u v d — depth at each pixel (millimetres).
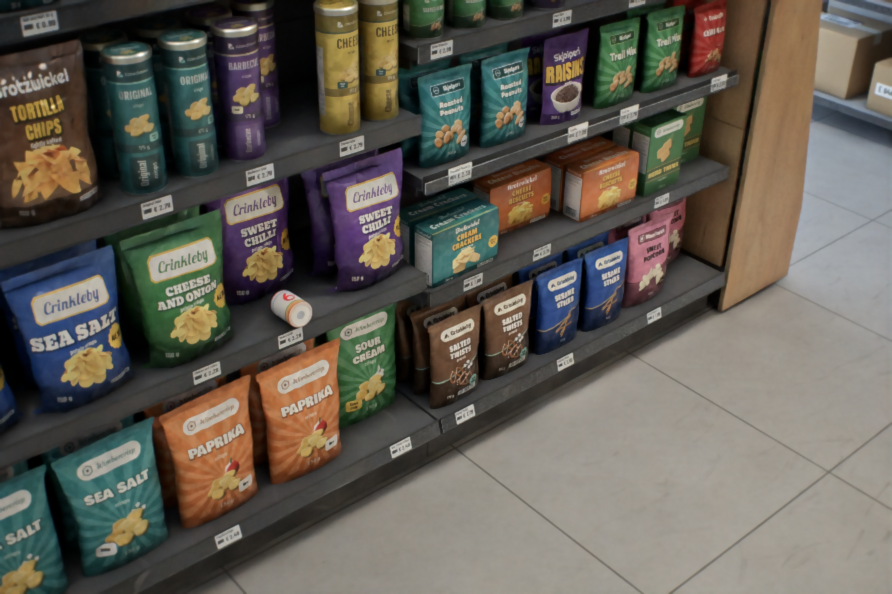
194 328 1801
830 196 3542
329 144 1823
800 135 2768
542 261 2455
